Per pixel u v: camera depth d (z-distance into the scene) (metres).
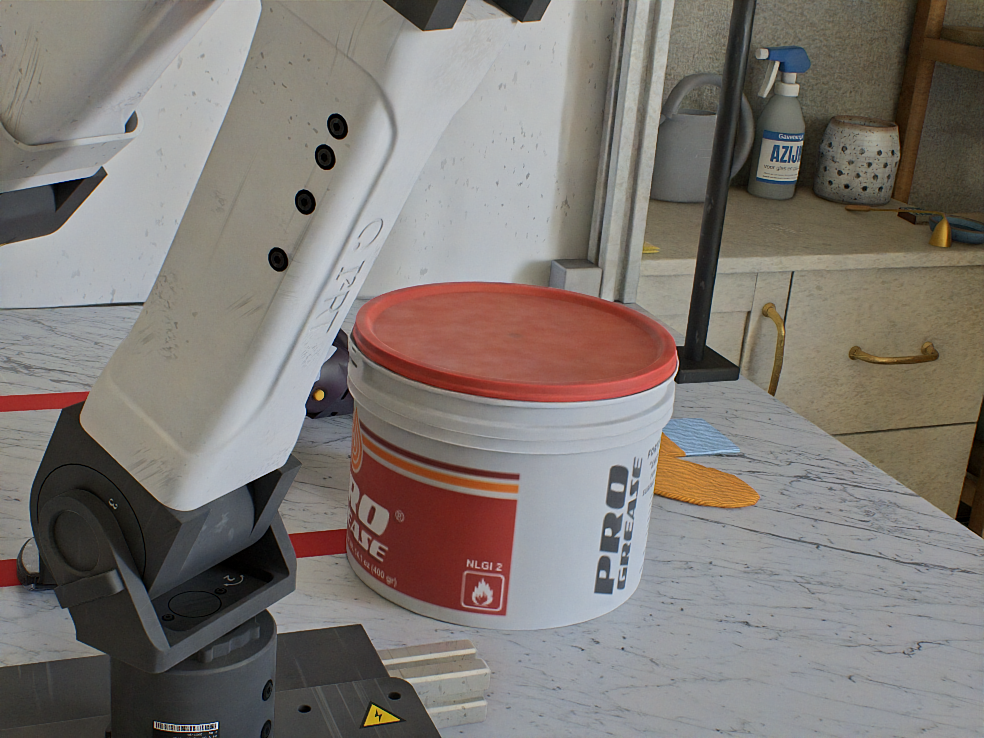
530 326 0.793
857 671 0.734
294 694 0.587
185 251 0.442
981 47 2.329
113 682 0.513
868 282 1.891
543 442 0.699
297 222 0.416
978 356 2.022
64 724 0.554
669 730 0.667
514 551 0.724
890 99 2.294
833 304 1.881
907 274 1.914
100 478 0.478
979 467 2.207
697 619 0.771
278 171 0.414
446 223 1.288
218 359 0.447
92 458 0.477
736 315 1.834
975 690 0.726
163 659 0.480
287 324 0.436
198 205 0.434
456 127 1.258
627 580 0.775
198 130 1.174
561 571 0.735
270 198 0.419
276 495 0.518
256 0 1.155
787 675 0.724
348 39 0.379
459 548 0.726
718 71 2.147
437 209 1.280
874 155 2.114
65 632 0.702
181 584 0.532
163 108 1.161
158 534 0.470
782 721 0.683
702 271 1.133
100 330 1.136
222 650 0.505
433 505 0.724
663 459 0.972
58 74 0.451
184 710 0.499
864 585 0.828
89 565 0.484
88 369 1.050
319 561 0.796
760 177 2.136
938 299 1.952
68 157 0.489
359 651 0.642
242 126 0.417
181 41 0.468
